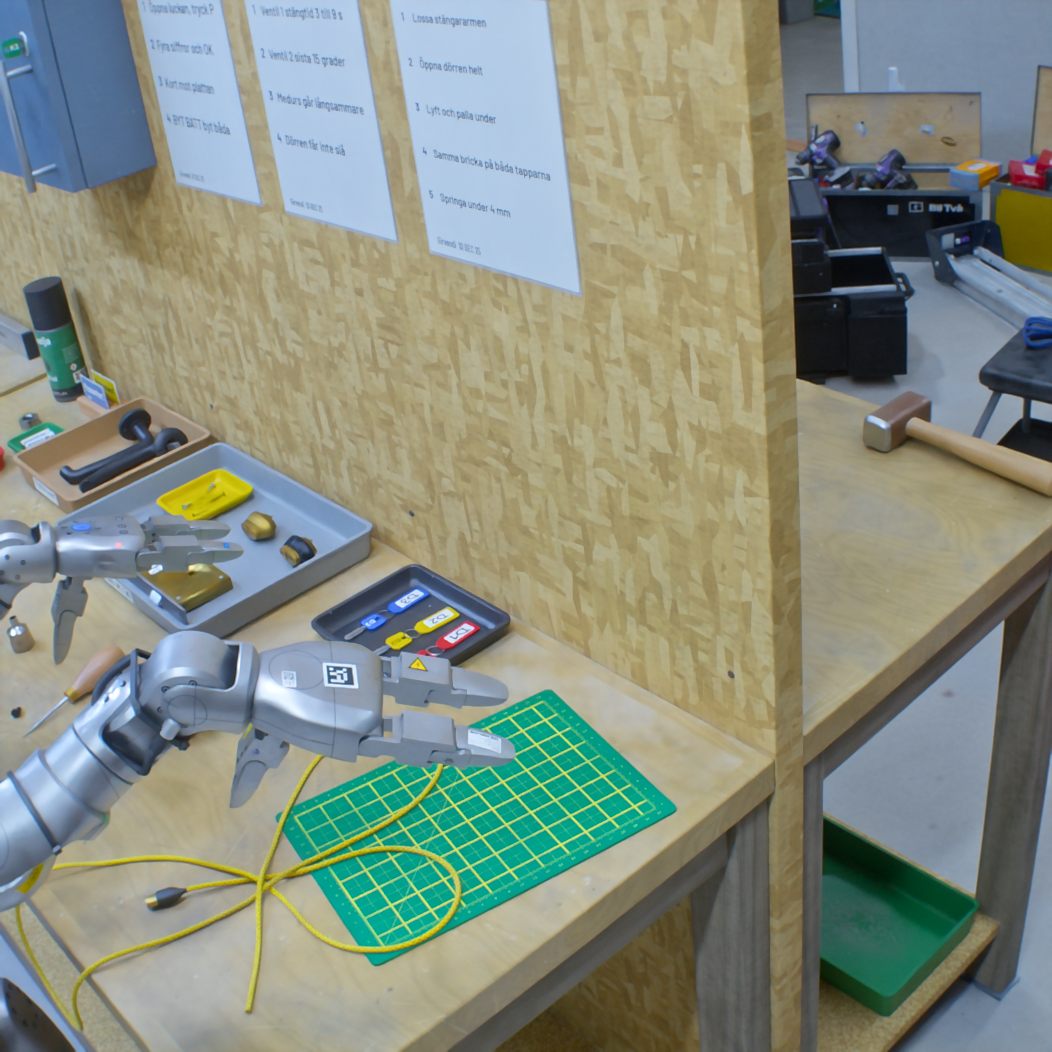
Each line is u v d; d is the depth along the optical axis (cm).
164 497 174.9
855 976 177.6
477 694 92.7
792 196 369.5
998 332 392.5
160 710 85.9
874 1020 177.6
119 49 156.7
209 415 186.4
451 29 111.0
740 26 88.3
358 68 123.6
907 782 239.2
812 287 359.0
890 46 504.4
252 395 172.6
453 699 92.6
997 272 413.2
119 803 126.7
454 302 128.8
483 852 115.5
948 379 370.4
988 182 429.4
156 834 122.4
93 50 154.4
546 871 112.7
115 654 143.5
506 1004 105.7
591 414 120.1
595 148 104.6
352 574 156.7
